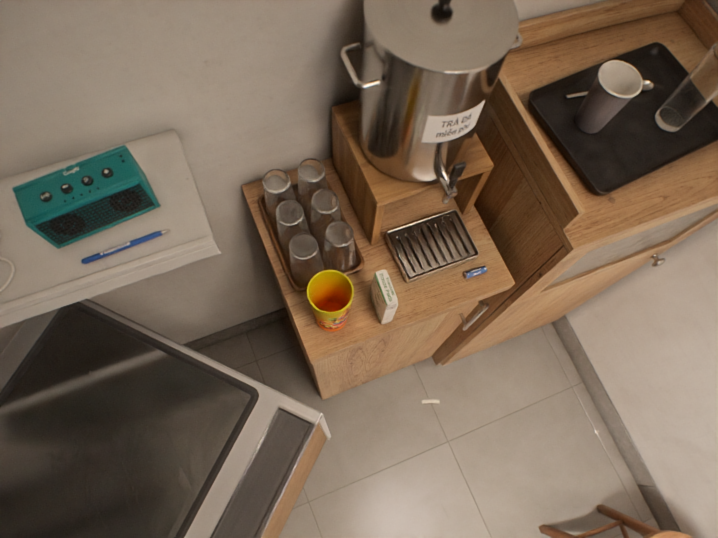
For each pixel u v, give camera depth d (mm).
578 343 1631
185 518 695
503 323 1177
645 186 737
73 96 566
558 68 790
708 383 1162
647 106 778
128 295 1079
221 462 720
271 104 708
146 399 738
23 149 606
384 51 513
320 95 731
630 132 760
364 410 1608
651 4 810
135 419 728
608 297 1400
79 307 769
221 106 673
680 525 1471
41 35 483
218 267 1129
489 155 818
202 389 749
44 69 519
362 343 812
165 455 717
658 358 1295
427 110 562
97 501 692
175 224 635
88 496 693
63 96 560
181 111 653
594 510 1575
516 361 1698
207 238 620
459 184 842
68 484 695
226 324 1510
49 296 586
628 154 748
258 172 850
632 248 923
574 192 663
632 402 1475
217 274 1161
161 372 751
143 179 589
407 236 855
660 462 1452
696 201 737
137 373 748
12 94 530
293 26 598
